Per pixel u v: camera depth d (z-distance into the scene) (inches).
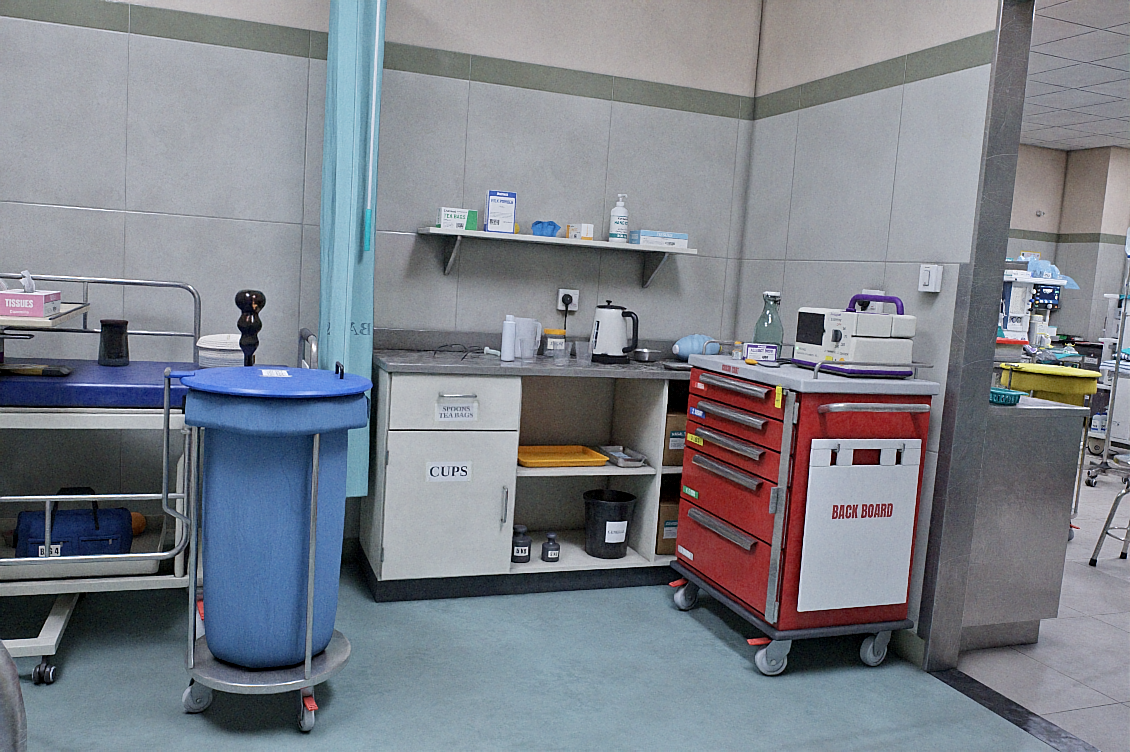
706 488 122.02
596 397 150.07
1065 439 121.13
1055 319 389.97
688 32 148.80
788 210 144.12
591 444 150.81
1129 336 280.56
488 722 93.52
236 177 127.63
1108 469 244.17
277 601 86.46
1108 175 368.56
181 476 103.16
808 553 105.28
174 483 129.80
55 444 123.86
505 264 142.72
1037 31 221.83
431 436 122.01
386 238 135.87
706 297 155.73
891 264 121.53
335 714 92.95
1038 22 214.72
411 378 120.26
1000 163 107.46
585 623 122.07
